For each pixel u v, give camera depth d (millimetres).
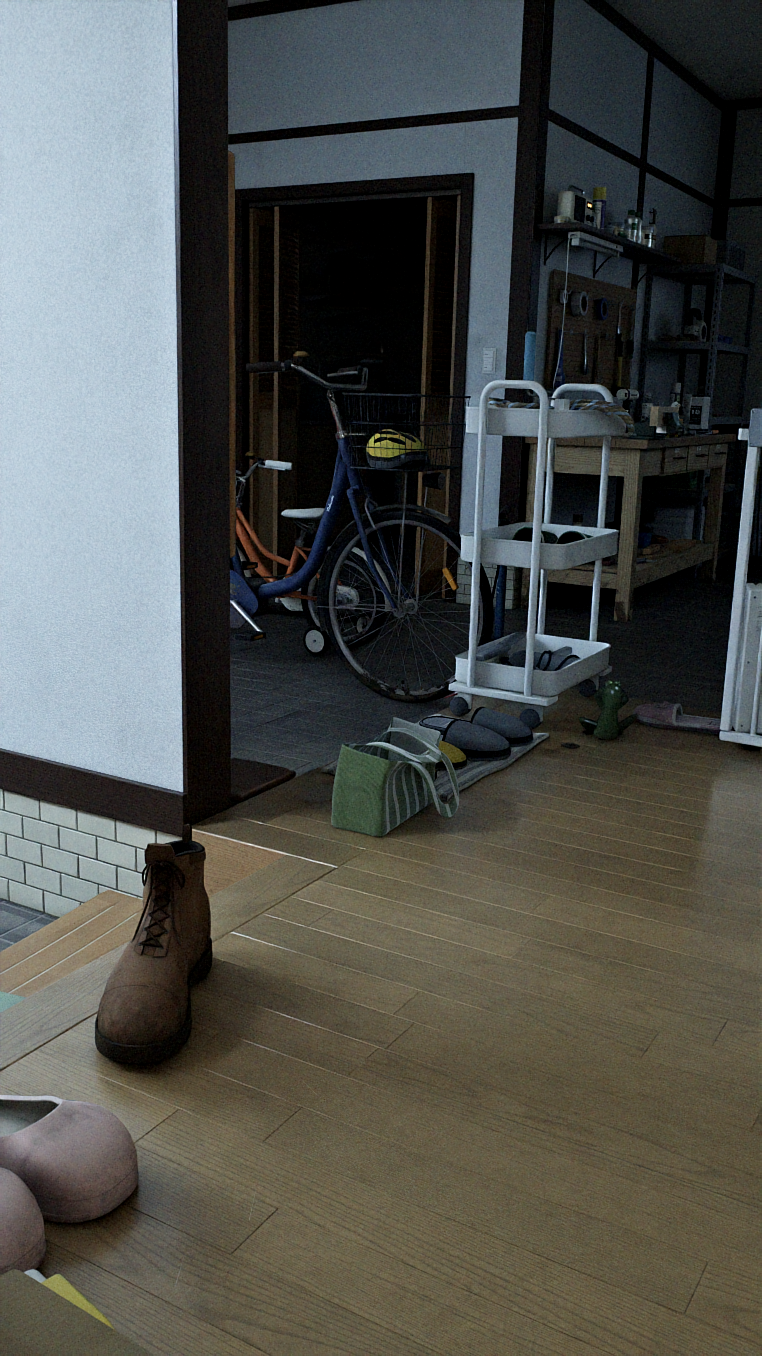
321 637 4724
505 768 2531
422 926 1772
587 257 6096
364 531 3995
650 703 3103
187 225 1919
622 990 1598
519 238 5518
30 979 1862
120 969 1449
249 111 6119
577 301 5889
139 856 2225
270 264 6412
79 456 2114
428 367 5936
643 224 6735
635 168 6502
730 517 7703
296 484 6775
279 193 6105
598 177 6071
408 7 5580
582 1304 1044
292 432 6666
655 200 6849
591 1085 1376
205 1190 1178
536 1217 1153
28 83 2010
